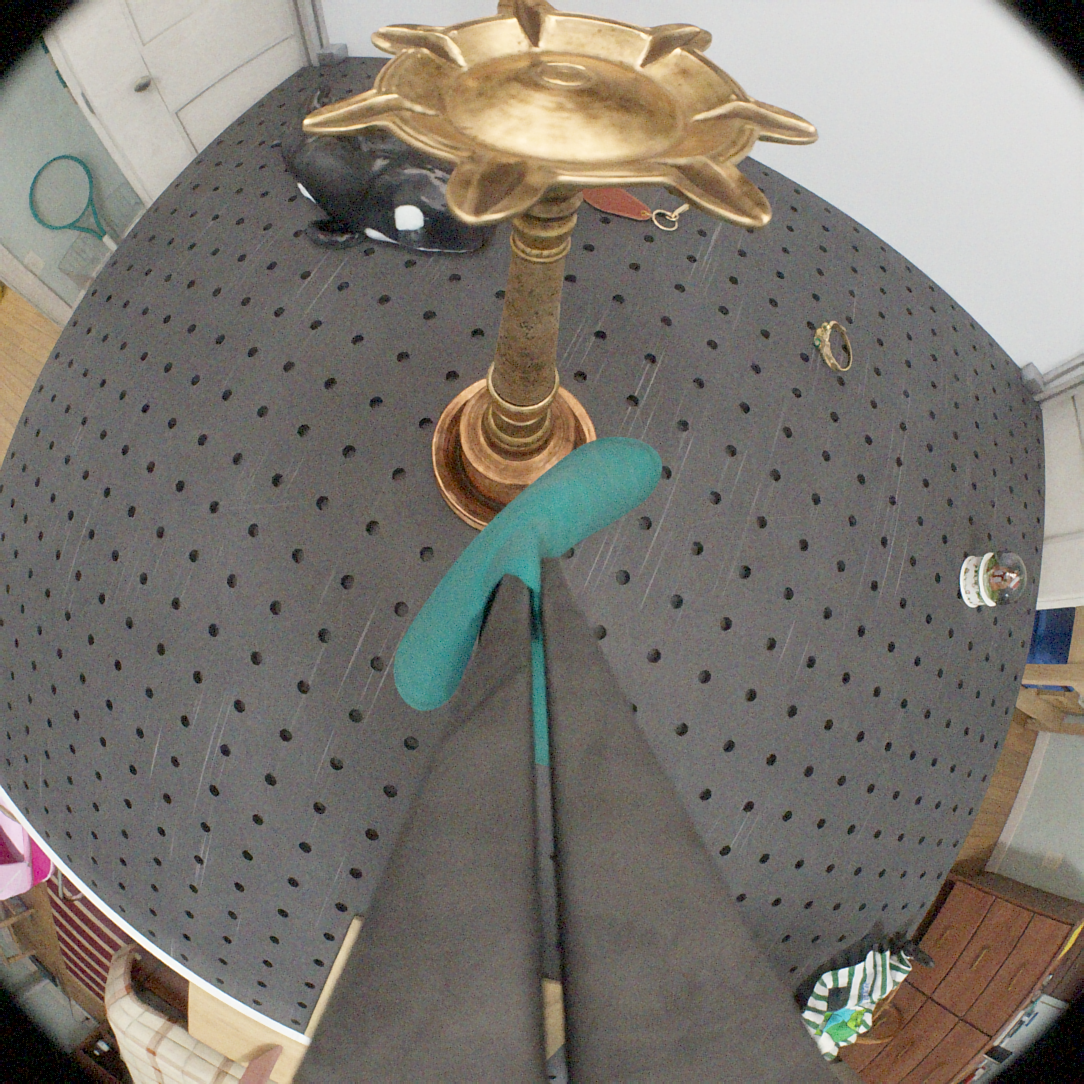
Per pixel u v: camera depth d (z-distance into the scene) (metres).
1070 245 0.266
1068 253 0.280
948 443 0.477
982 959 0.629
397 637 0.392
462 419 0.352
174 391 0.404
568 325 0.446
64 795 0.317
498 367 0.244
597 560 0.416
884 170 0.412
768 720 0.408
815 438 0.454
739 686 0.410
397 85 0.080
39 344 1.142
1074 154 0.140
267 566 0.390
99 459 0.385
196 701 0.364
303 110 0.437
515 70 0.086
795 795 0.399
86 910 0.822
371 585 0.397
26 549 0.357
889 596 0.437
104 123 0.290
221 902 0.329
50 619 0.351
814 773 0.403
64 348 0.396
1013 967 0.456
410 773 0.376
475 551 0.115
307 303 0.429
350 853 0.358
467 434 0.350
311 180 0.386
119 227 1.125
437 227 0.401
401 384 0.424
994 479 0.481
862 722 0.415
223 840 0.344
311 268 0.435
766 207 0.076
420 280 0.442
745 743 0.403
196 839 0.339
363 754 0.375
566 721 0.061
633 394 0.441
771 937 0.371
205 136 0.503
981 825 1.187
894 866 0.392
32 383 1.119
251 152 0.459
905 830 0.400
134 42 0.199
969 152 0.288
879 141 0.374
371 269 0.440
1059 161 0.174
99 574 0.368
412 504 0.409
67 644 0.351
